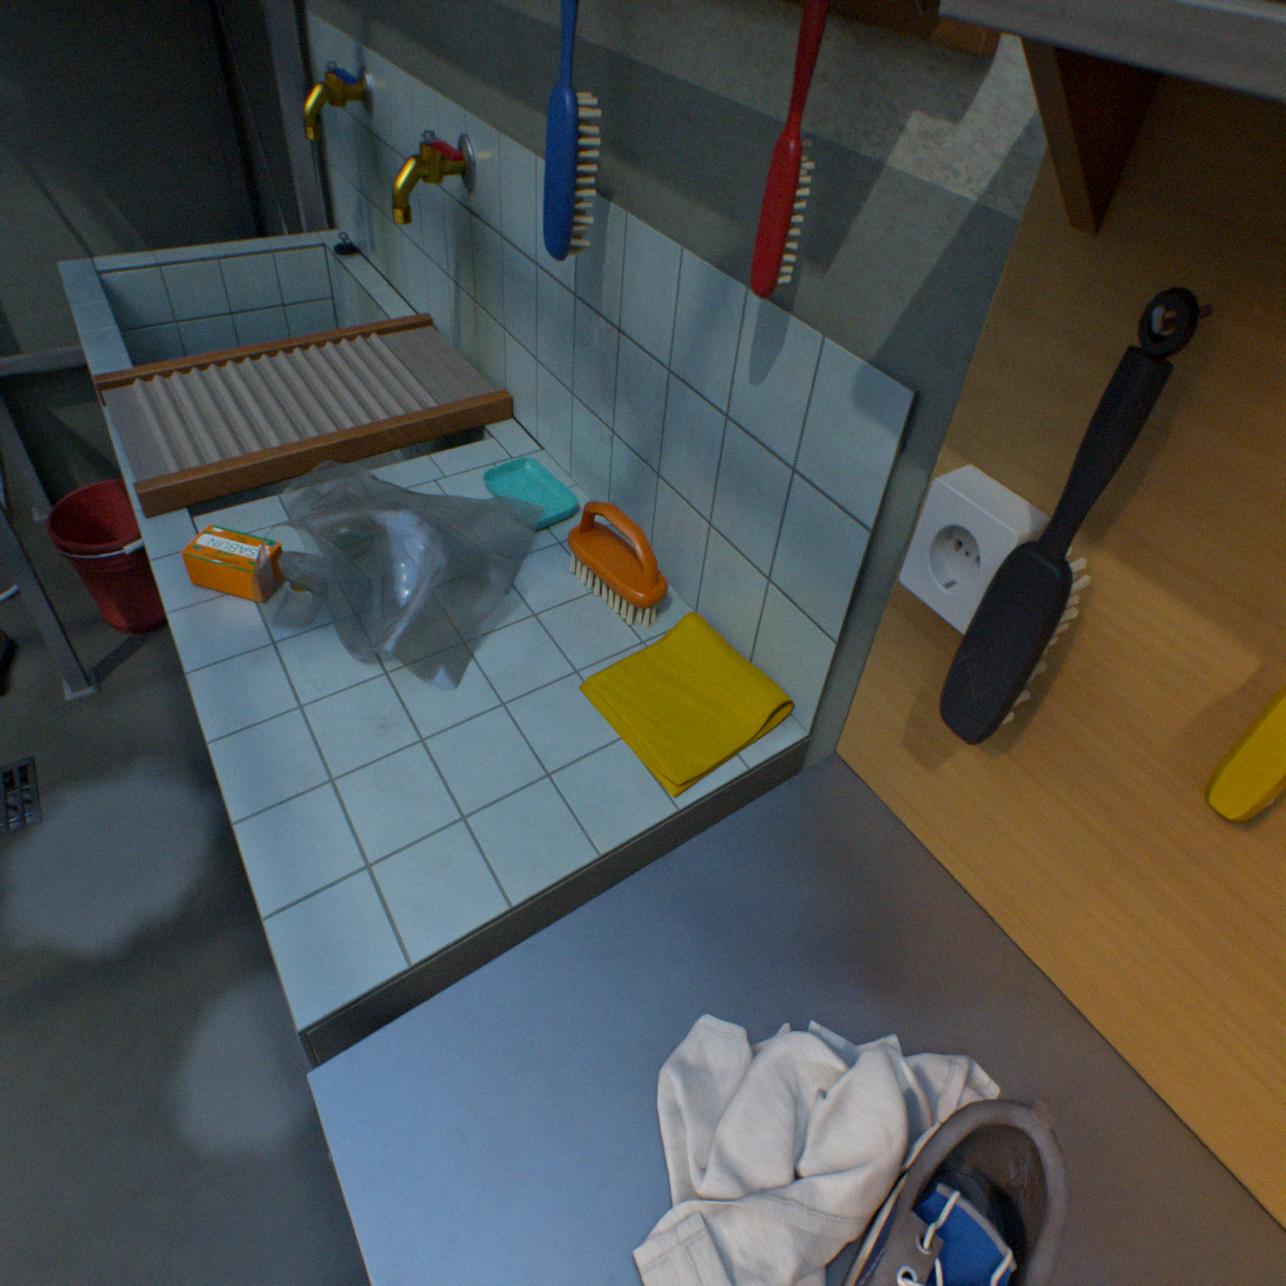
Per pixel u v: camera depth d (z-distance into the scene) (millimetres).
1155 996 517
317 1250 1164
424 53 1048
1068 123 351
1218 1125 506
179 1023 1360
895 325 555
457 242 1114
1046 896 568
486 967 556
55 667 1876
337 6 1258
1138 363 374
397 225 1294
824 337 601
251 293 1496
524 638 819
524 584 879
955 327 516
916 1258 369
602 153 783
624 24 700
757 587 763
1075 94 341
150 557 851
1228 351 380
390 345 1198
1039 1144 406
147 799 1655
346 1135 477
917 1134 496
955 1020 561
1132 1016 537
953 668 507
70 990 1381
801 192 533
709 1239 438
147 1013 1367
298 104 1455
